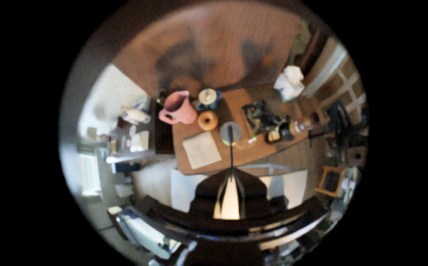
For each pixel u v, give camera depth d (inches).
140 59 7.03
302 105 42.58
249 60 14.22
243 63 14.81
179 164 15.99
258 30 7.32
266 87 17.03
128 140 19.49
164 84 13.48
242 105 16.87
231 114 16.78
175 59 10.05
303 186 11.84
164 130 24.17
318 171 27.97
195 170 15.20
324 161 27.82
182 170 15.58
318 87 27.55
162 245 10.37
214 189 2.32
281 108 15.21
